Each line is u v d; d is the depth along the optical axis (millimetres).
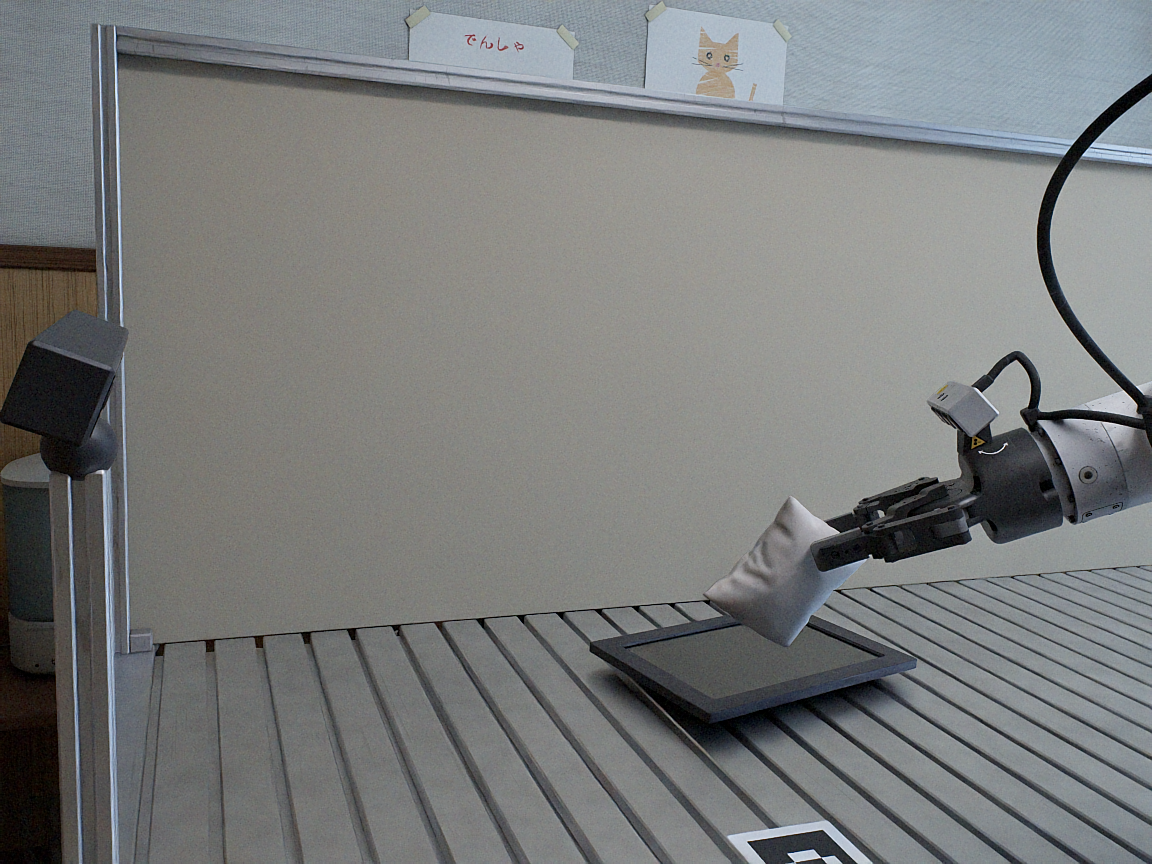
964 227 1254
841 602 1227
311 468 1020
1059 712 937
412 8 1631
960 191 1243
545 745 824
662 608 1173
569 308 1089
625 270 1105
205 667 947
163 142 925
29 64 1454
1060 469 694
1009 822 740
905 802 761
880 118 1164
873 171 1195
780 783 781
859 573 1283
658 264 1117
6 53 1442
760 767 804
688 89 1823
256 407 992
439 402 1055
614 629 1097
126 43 884
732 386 1175
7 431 1520
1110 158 1292
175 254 944
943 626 1167
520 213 1053
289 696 892
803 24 1886
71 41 1468
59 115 1478
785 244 1169
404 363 1036
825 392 1221
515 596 1121
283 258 978
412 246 1020
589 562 1147
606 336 1109
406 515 1063
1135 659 1089
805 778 790
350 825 694
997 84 2065
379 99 985
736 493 1200
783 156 1150
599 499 1138
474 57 1678
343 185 987
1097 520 1414
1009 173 1265
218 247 956
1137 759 850
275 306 983
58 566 395
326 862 650
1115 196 1331
